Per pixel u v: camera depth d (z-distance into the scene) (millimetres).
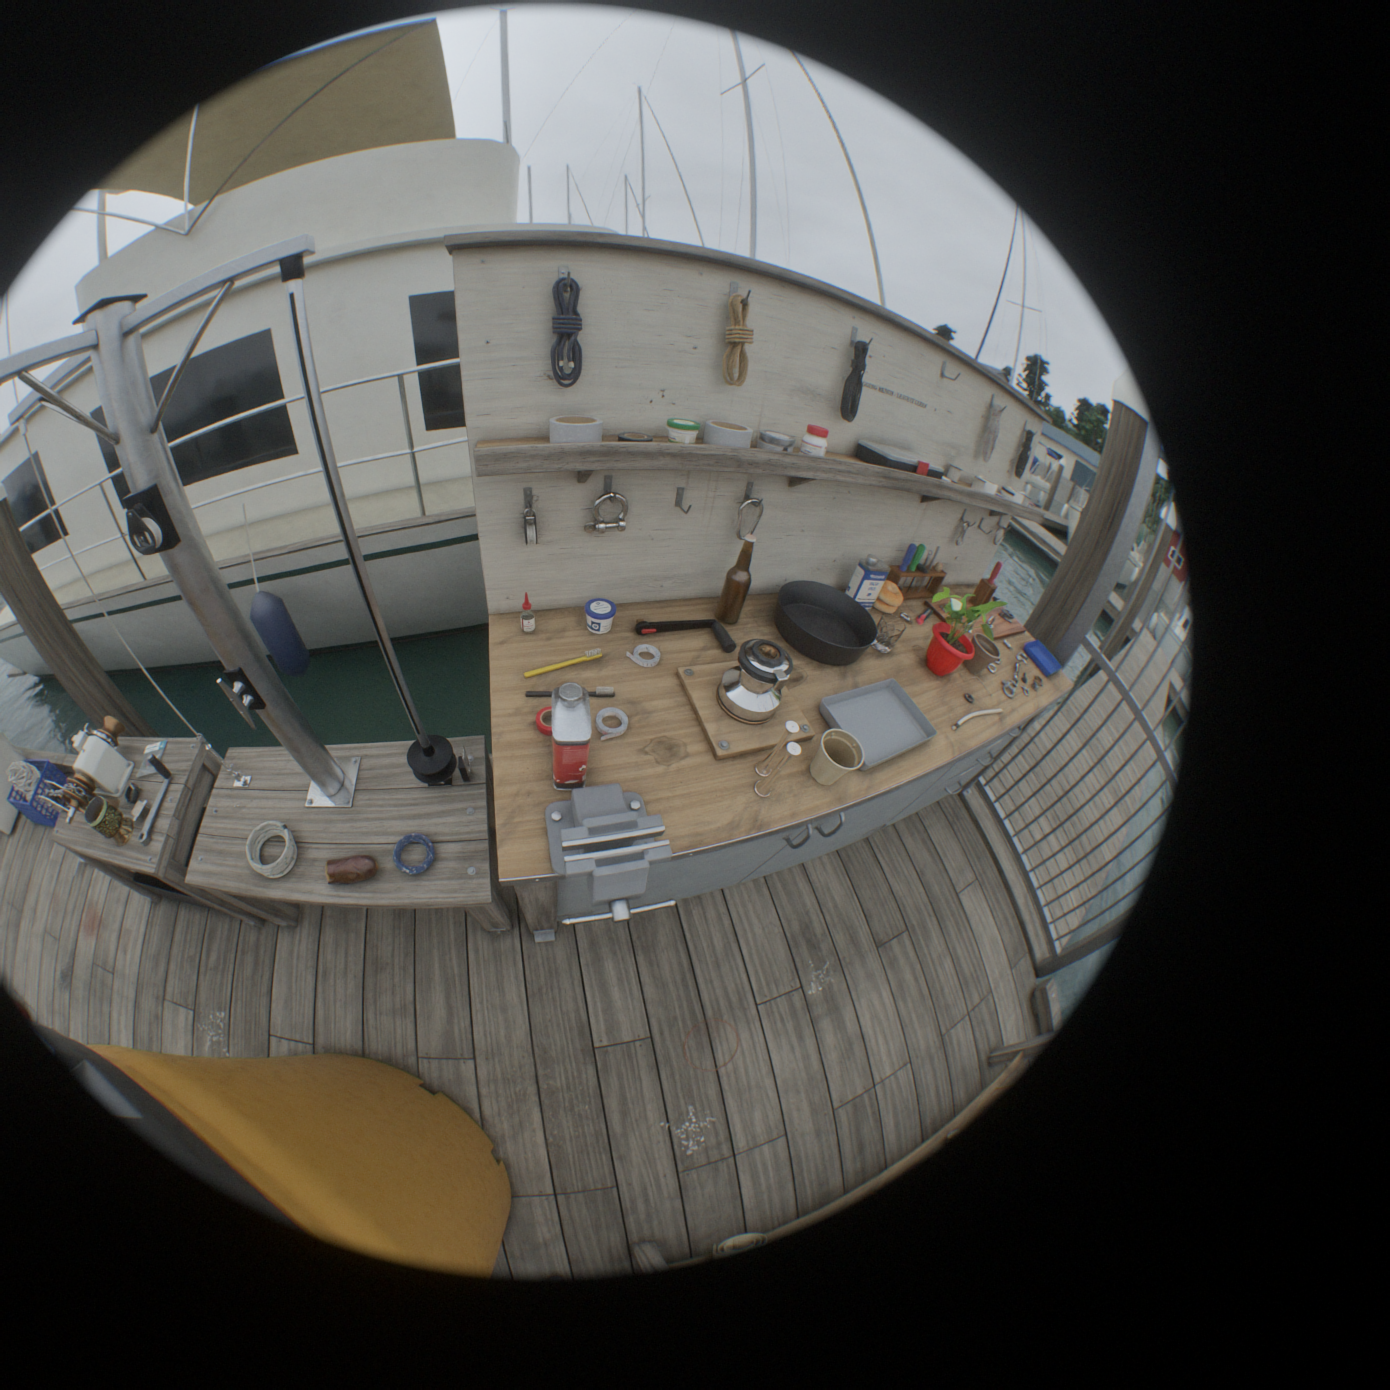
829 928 1082
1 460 1061
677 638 987
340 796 1017
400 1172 283
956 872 1089
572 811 632
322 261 1290
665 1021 934
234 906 992
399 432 2015
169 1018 695
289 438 1889
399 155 1065
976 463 839
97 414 1340
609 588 1060
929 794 1053
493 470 662
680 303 604
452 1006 988
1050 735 1467
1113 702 1461
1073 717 1510
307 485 2094
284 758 1110
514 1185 485
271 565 1786
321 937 1123
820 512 956
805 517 964
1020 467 789
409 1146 387
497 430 757
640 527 946
